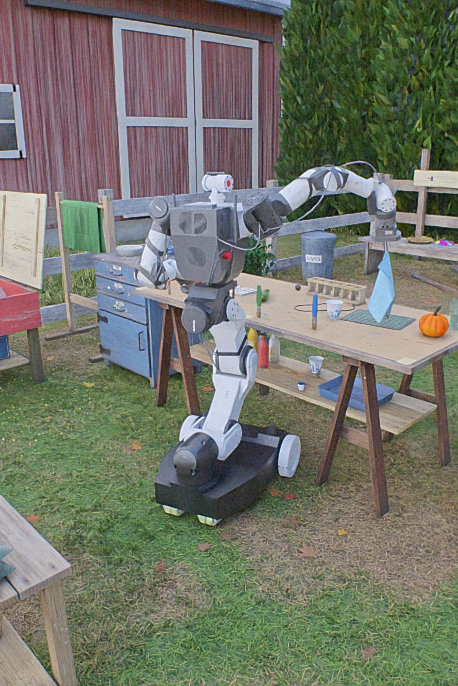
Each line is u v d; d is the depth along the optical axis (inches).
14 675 57.24
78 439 123.26
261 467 99.50
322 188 85.05
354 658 68.94
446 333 97.11
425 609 76.12
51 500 101.57
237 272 91.80
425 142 319.36
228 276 89.44
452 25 309.64
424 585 80.50
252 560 86.39
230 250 87.98
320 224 289.52
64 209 178.68
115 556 87.42
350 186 87.04
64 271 186.76
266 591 80.01
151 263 93.43
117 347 156.46
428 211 342.75
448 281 263.12
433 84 319.77
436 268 290.41
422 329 95.24
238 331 98.33
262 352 124.02
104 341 160.95
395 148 336.51
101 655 69.49
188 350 127.95
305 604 77.57
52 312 197.73
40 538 56.22
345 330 99.35
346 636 72.24
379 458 94.83
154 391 147.18
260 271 208.43
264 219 85.31
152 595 79.62
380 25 331.78
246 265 204.10
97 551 88.27
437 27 316.25
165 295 124.48
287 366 126.21
